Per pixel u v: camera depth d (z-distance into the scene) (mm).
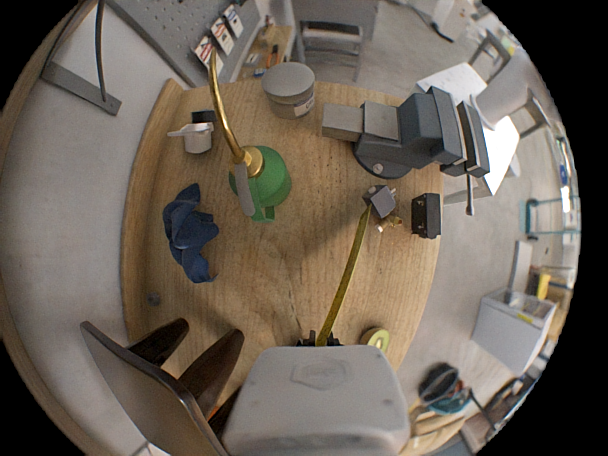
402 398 52
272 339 295
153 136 308
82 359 146
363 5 421
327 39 802
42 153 88
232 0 298
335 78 1169
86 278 206
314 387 78
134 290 315
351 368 92
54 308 119
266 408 61
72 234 177
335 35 751
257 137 309
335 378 84
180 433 97
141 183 310
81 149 166
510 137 200
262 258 301
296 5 533
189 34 259
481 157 128
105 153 221
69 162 149
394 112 197
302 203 293
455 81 242
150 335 225
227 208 314
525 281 644
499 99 131
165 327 265
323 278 285
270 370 99
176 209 273
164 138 341
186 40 263
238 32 396
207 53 327
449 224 1005
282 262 296
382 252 270
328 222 286
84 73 101
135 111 255
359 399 60
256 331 300
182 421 93
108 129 209
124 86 201
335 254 283
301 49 925
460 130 133
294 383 83
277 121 304
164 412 97
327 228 286
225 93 325
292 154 298
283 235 297
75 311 167
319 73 1191
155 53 224
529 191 707
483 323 770
